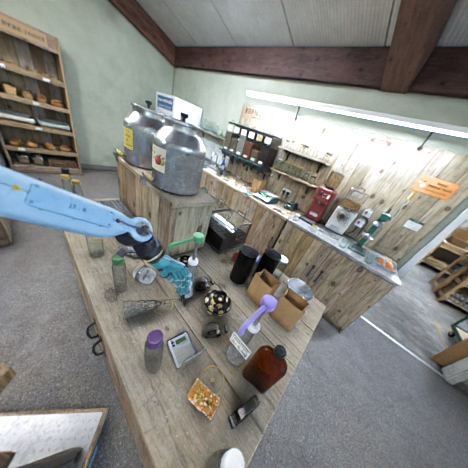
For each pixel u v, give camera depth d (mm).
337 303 1919
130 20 2901
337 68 1898
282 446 1086
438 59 1452
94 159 3646
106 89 3210
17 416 786
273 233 2279
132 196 1071
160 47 3329
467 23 1241
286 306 719
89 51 2838
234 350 579
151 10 2848
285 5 1742
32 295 1362
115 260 585
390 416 1424
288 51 2179
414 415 1489
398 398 1571
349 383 1548
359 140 1941
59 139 3127
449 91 1450
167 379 497
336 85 1988
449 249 4612
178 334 600
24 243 1723
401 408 1505
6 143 2626
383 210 1934
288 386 1378
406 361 1956
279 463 1023
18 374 1002
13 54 2389
